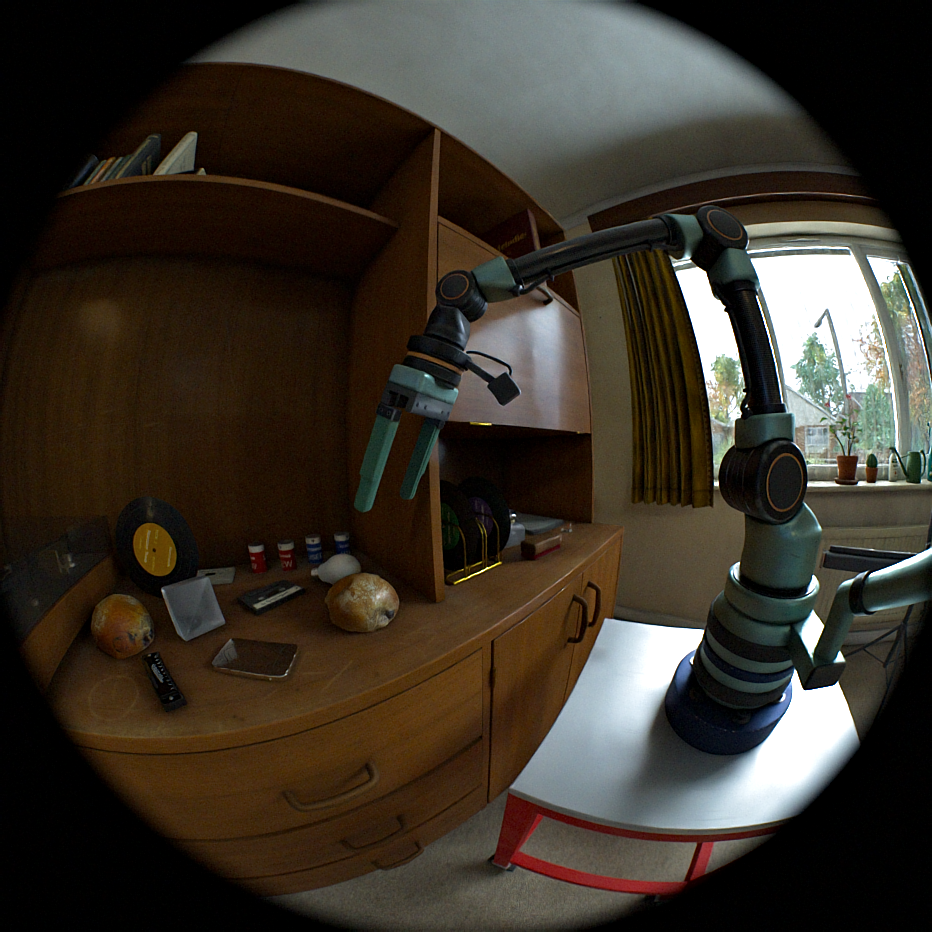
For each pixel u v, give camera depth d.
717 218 0.135
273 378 0.509
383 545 0.499
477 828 0.288
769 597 0.133
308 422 0.569
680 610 1.033
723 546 0.908
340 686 0.198
